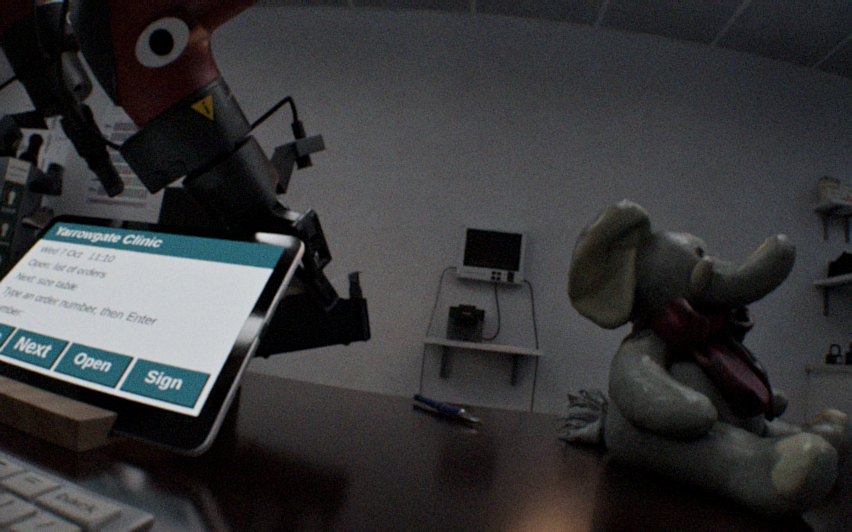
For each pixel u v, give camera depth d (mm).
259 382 580
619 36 2288
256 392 505
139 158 377
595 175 2194
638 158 2188
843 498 252
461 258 2135
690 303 369
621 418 351
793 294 2026
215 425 247
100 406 250
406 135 2298
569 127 2238
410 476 284
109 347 282
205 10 330
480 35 2347
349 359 2167
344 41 2405
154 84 344
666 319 352
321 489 239
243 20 2485
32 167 2086
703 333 337
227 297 313
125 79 338
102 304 309
